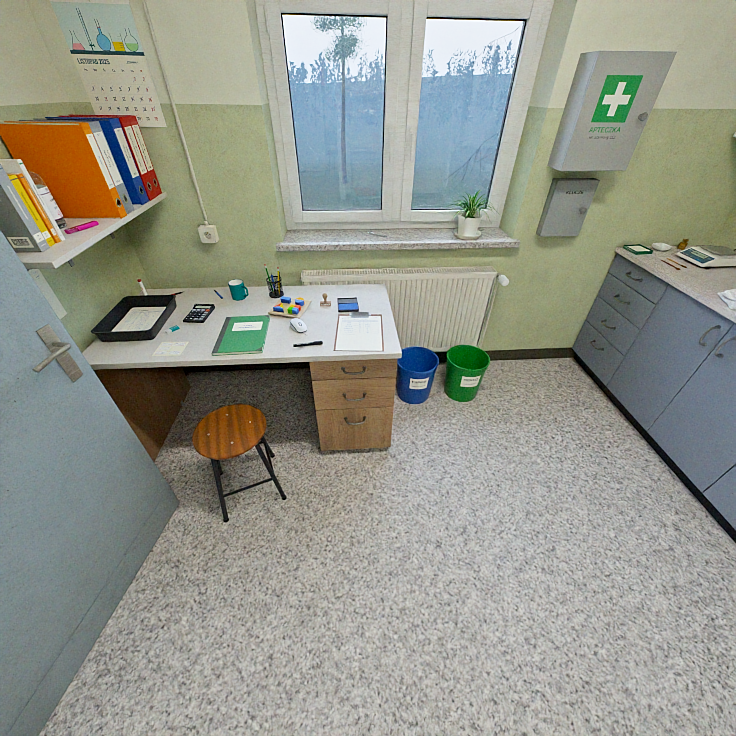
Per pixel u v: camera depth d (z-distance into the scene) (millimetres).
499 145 1991
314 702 1208
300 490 1836
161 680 1249
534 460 2002
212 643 1332
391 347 1559
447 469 1947
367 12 1589
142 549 1528
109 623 1378
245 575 1516
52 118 1360
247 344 1537
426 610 1422
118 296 1831
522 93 1823
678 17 1537
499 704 1210
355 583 1496
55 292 1436
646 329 2021
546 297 2403
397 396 2401
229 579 1503
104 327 1598
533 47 1711
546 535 1667
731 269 1933
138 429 1828
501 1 1600
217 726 1162
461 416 2262
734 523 1600
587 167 1757
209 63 1514
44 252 1128
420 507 1769
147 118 1611
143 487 1497
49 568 1115
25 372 989
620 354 2220
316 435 2125
